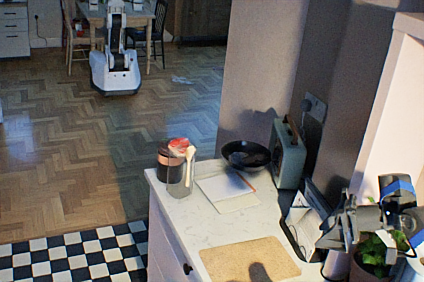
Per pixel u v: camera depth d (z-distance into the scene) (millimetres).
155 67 5645
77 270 2485
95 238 2740
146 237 2796
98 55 4734
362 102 1382
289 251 1486
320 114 1798
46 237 2702
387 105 1092
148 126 4166
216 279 1342
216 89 5149
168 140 1735
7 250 2563
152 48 6361
